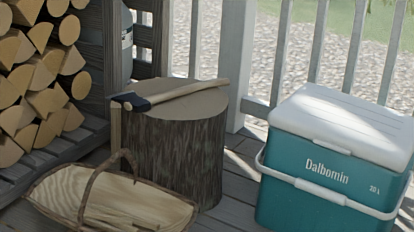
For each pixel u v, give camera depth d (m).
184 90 1.498
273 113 1.337
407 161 1.187
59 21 1.527
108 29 1.654
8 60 1.417
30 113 1.599
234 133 1.956
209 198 1.574
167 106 1.459
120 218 1.455
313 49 1.619
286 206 1.445
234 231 1.520
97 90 1.839
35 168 1.626
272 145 1.378
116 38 1.674
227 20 1.724
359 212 1.308
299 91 1.446
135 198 1.523
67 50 1.616
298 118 1.315
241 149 1.872
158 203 1.491
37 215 1.585
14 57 1.430
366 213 1.275
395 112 1.367
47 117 1.678
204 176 1.517
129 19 1.807
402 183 1.268
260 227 1.532
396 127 1.293
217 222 1.552
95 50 1.751
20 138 1.609
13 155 1.611
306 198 1.391
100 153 1.853
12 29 1.448
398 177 1.203
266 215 1.503
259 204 1.505
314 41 1.603
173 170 1.489
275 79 1.763
